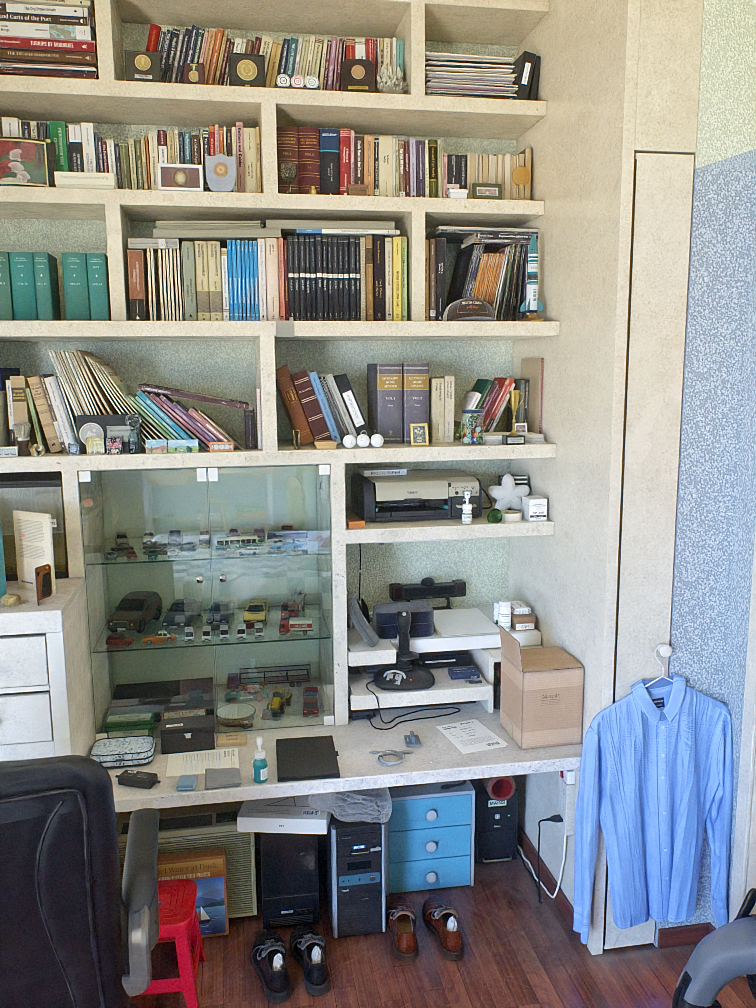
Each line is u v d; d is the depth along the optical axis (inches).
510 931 107.56
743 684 96.52
